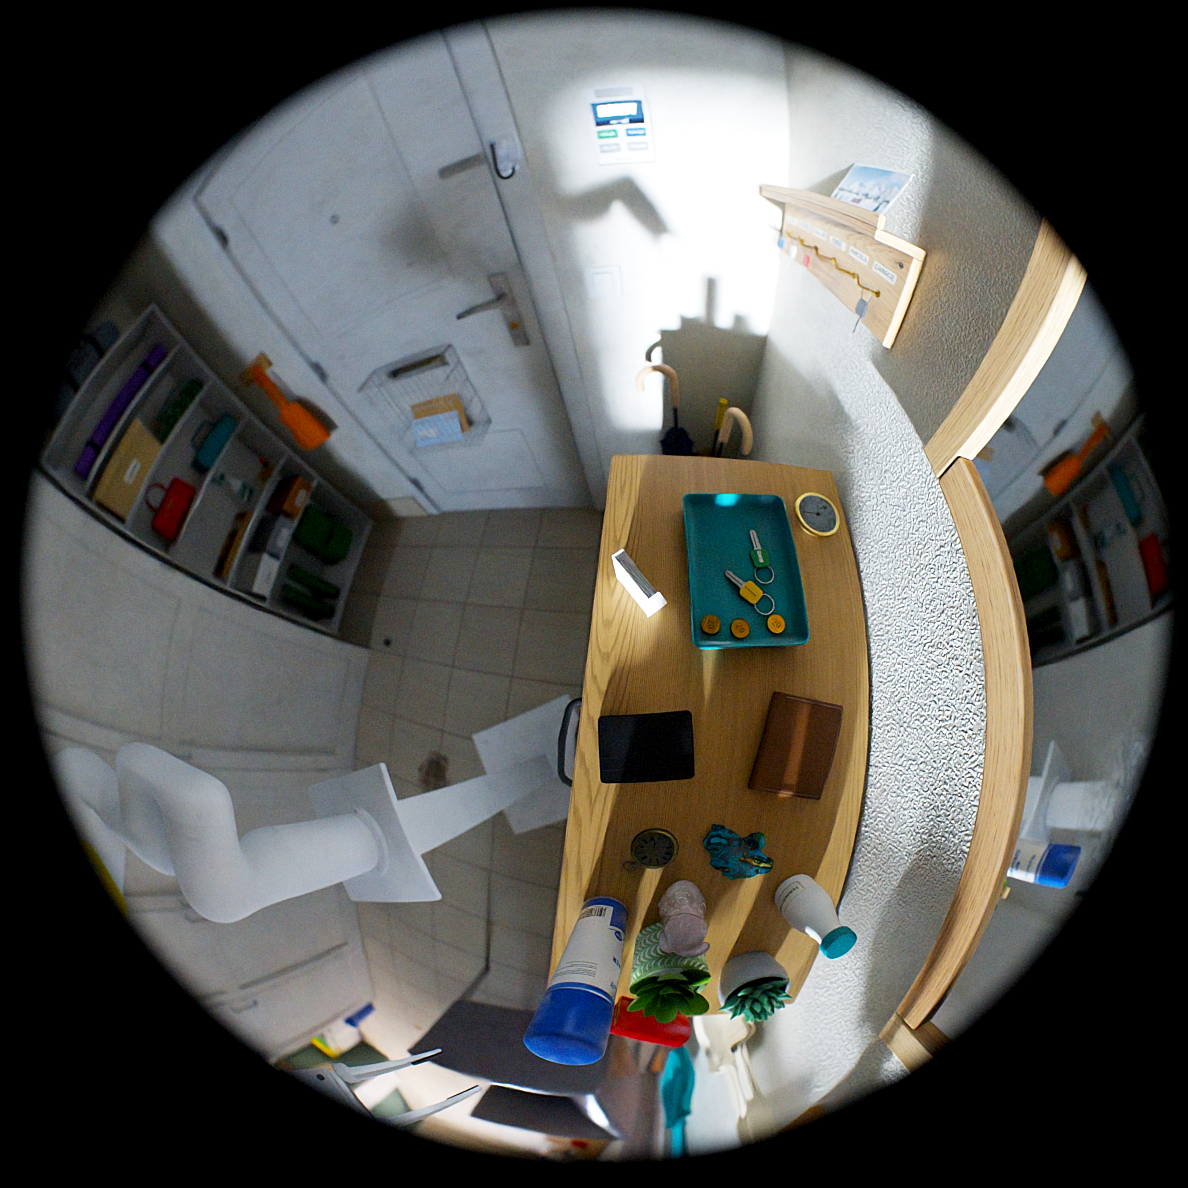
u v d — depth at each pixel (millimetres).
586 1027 75
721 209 348
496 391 947
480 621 1454
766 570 375
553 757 1184
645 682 354
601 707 351
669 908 213
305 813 876
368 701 1387
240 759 631
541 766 1078
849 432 367
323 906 721
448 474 1402
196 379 456
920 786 178
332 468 1338
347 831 281
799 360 489
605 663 368
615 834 295
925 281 115
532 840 1072
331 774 1095
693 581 381
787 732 292
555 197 364
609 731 335
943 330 127
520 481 1427
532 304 649
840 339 325
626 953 227
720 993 151
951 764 148
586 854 289
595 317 682
